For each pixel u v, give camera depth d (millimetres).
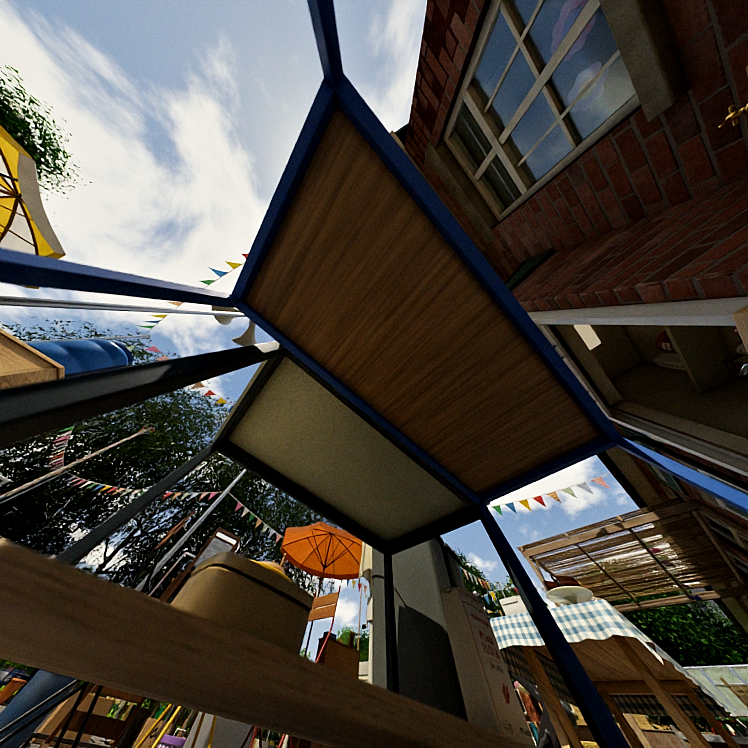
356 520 885
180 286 286
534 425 476
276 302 412
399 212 324
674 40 627
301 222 345
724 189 736
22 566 94
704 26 582
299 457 738
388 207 323
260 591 311
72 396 148
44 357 923
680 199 851
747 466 941
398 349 428
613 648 1155
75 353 1033
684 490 2577
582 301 977
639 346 1490
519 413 466
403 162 281
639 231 931
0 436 121
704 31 588
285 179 304
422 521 833
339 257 363
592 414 422
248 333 2066
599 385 1425
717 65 607
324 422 648
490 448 521
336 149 299
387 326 409
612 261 935
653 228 879
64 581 98
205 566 317
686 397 1253
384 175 306
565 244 1362
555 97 968
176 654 106
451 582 975
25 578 93
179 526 1082
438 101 1288
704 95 654
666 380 1382
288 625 311
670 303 698
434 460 547
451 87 1175
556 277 1218
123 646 98
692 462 1971
